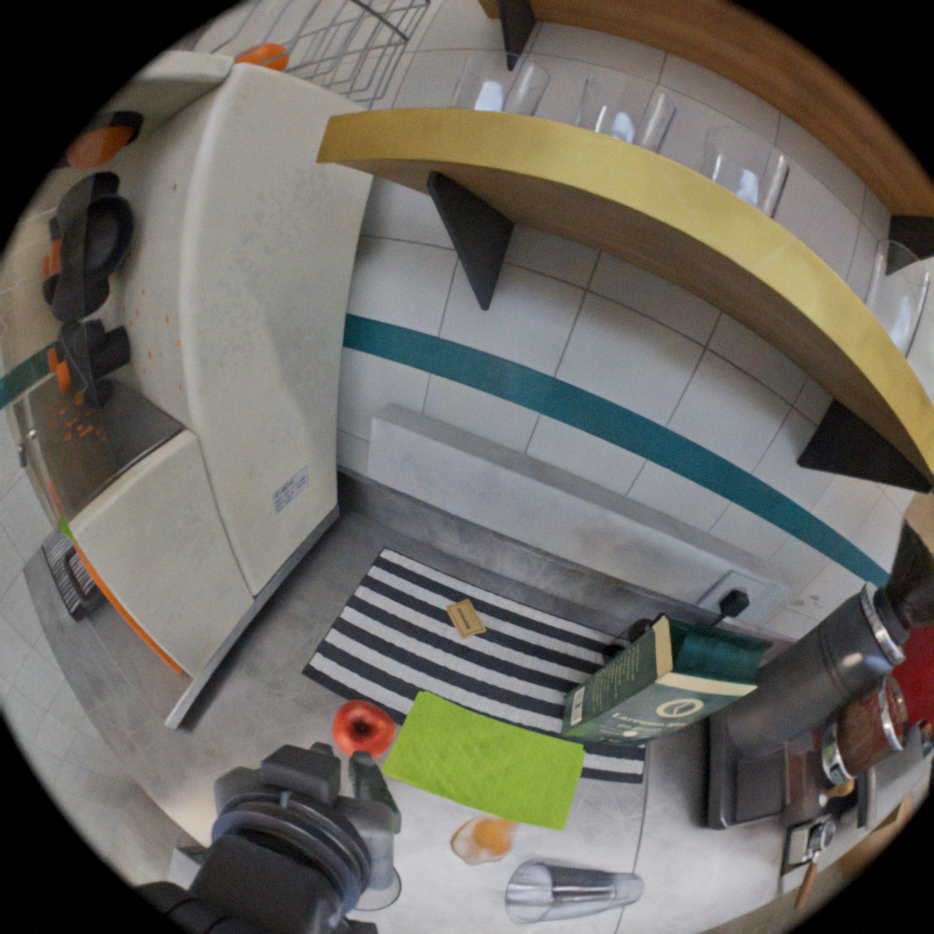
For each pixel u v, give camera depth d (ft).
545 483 1.349
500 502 1.444
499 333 1.236
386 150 0.340
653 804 0.961
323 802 0.284
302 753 0.366
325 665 1.218
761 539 1.355
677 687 0.804
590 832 0.855
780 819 0.714
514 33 0.384
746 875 0.462
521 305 1.155
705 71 0.340
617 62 0.455
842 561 1.220
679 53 0.309
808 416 0.987
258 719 0.920
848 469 0.759
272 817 0.201
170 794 0.454
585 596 1.809
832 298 0.270
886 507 0.962
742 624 1.655
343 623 1.402
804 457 1.045
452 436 1.430
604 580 1.709
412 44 0.503
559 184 0.337
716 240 0.310
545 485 1.344
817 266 0.257
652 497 1.427
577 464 1.449
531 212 0.664
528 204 0.573
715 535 1.428
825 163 0.356
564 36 0.411
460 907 0.521
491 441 1.487
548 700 1.364
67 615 0.638
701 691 0.797
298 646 1.239
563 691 1.415
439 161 0.345
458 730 1.162
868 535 1.085
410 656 1.382
